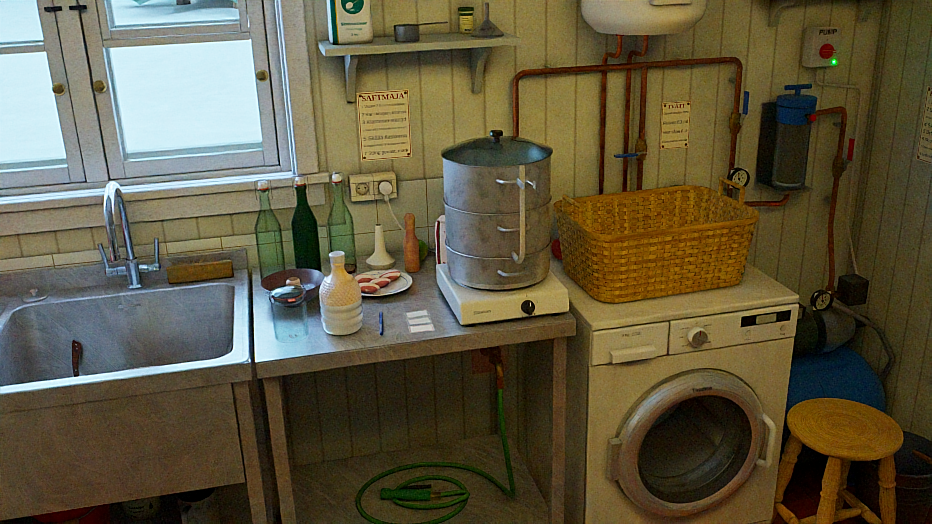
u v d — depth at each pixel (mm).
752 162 2810
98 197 2321
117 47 2292
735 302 2265
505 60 2495
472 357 2332
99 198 2323
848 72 2782
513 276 2089
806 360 2786
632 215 2567
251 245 2492
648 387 2280
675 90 2657
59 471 1940
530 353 2745
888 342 2898
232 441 2019
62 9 2215
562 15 2490
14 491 1930
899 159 2751
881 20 2747
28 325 2311
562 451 2293
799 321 2741
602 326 2178
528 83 2535
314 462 2798
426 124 2503
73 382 1879
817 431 2397
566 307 2130
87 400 1892
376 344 2025
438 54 2442
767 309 2284
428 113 2493
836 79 2780
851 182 2914
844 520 2722
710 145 2751
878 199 2869
